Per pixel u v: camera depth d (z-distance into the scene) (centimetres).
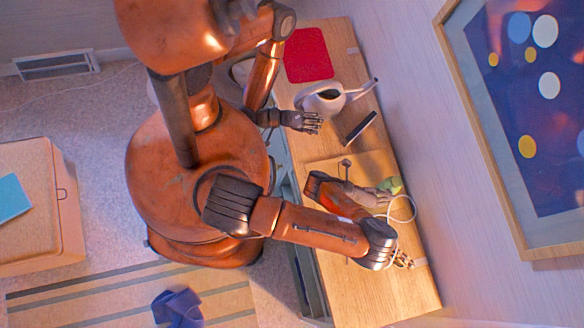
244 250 176.8
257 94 122.2
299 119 123.2
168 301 183.8
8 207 151.6
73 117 208.1
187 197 101.3
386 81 140.9
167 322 187.2
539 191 82.9
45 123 204.9
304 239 86.8
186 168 103.0
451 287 125.5
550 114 76.7
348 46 151.8
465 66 97.7
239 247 171.0
